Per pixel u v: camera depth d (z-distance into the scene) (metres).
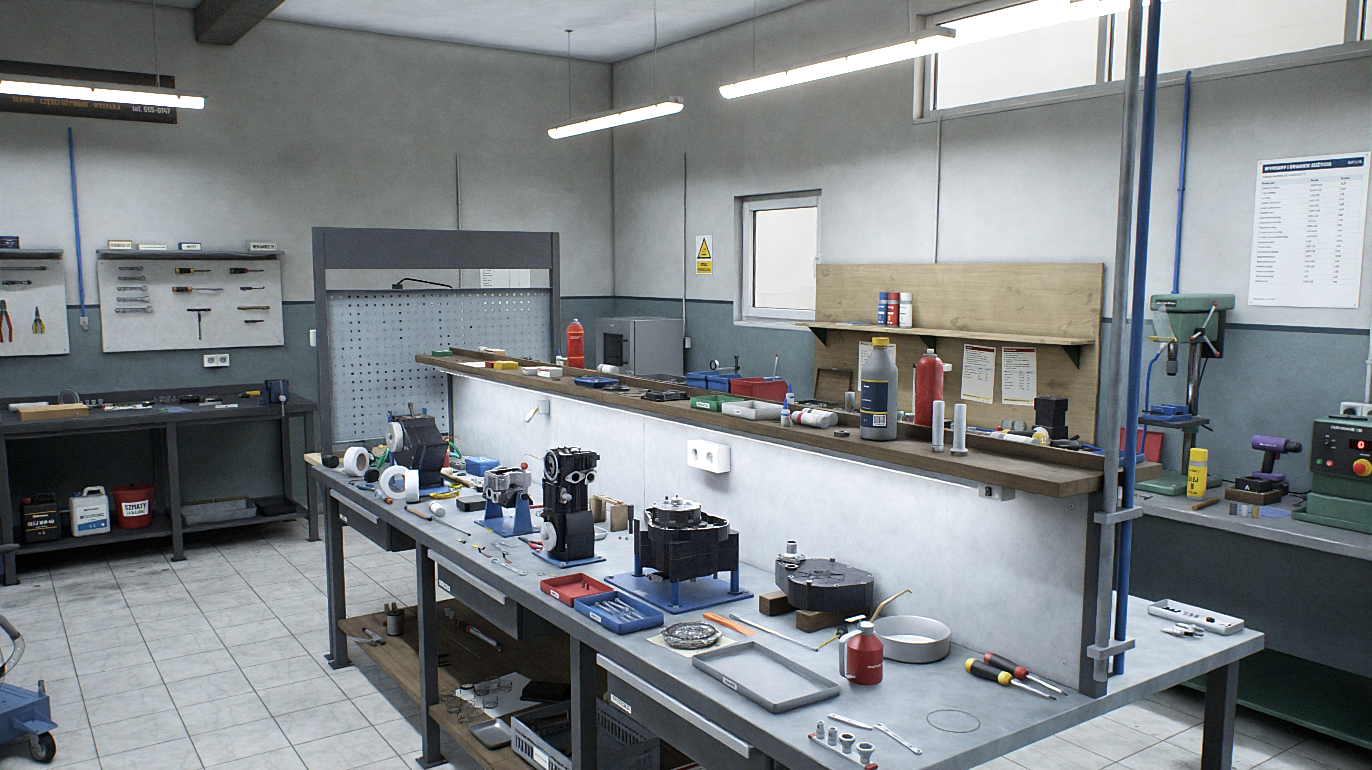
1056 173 5.046
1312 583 4.199
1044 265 5.097
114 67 6.408
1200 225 4.476
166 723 4.004
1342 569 4.101
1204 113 4.427
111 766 3.659
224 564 6.146
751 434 2.712
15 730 3.713
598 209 8.441
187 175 6.702
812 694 2.040
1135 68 1.883
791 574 2.544
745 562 3.008
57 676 4.463
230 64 6.778
